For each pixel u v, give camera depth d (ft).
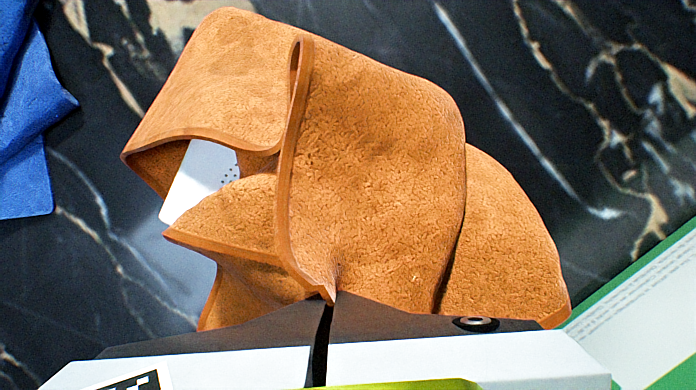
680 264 0.532
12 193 0.654
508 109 0.601
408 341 0.189
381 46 0.608
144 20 0.630
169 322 0.658
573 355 0.170
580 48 0.589
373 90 0.404
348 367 0.171
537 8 0.590
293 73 0.388
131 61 0.635
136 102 0.639
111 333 0.665
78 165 0.652
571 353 0.172
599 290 0.601
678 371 0.410
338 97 0.388
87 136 0.648
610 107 0.591
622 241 0.602
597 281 0.608
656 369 0.429
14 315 0.675
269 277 0.458
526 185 0.606
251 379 0.166
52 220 0.660
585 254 0.607
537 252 0.439
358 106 0.400
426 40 0.603
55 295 0.668
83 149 0.649
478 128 0.606
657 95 0.586
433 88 0.493
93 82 0.641
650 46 0.582
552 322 0.429
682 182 0.591
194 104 0.470
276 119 0.461
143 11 0.629
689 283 0.495
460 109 0.606
